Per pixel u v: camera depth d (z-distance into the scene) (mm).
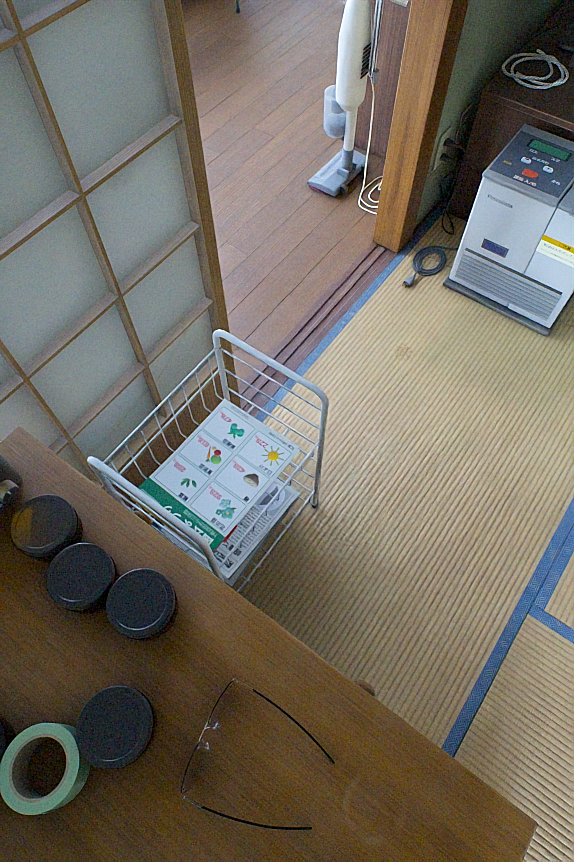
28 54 660
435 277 2094
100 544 809
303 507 1664
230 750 684
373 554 1595
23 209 790
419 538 1616
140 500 1038
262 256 2152
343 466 1727
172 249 1070
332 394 1852
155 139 890
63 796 626
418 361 1913
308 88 2672
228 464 1308
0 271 812
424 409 1822
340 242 2184
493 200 1719
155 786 667
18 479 811
